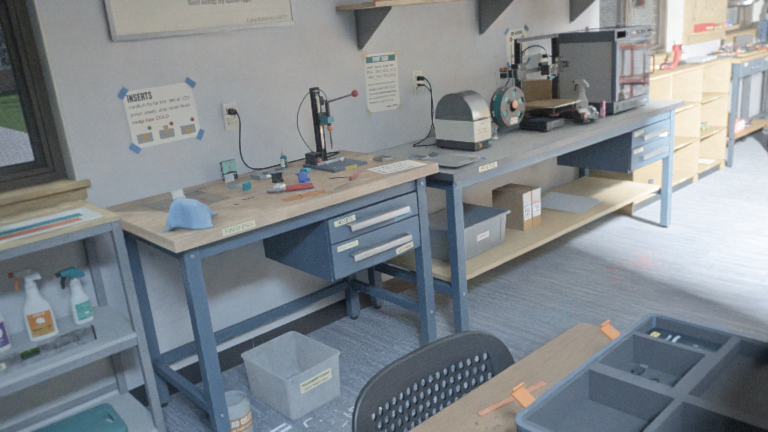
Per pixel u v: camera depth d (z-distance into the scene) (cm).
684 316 303.1
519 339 296.3
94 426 234.4
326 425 246.1
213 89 267.3
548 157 319.6
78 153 236.7
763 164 545.6
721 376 112.4
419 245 275.3
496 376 129.0
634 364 124.1
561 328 302.7
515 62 339.9
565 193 414.5
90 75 235.1
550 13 408.1
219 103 270.1
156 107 252.7
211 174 272.9
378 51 321.5
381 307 342.4
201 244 203.5
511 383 126.1
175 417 260.5
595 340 139.1
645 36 381.6
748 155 578.9
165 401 267.8
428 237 277.7
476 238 319.4
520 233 349.2
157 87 251.8
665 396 103.6
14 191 229.7
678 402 101.3
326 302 325.7
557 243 410.2
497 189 359.9
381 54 323.0
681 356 117.3
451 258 288.0
